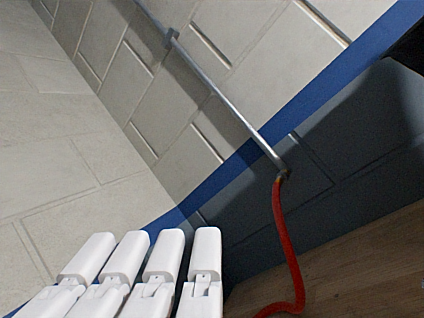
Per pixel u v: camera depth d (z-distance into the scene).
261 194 0.610
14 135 0.580
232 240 0.694
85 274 0.096
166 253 0.099
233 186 0.651
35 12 0.992
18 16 0.894
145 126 0.787
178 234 0.111
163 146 0.762
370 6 0.415
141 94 0.765
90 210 0.581
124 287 0.088
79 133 0.716
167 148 0.760
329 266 0.452
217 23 0.574
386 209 0.469
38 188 0.535
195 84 0.646
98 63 0.847
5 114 0.600
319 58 0.474
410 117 0.418
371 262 0.379
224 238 0.708
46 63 0.824
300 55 0.491
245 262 0.685
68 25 0.893
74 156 0.652
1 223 0.453
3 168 0.515
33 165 0.562
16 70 0.717
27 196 0.510
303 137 0.524
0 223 0.452
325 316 0.349
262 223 0.627
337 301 0.358
